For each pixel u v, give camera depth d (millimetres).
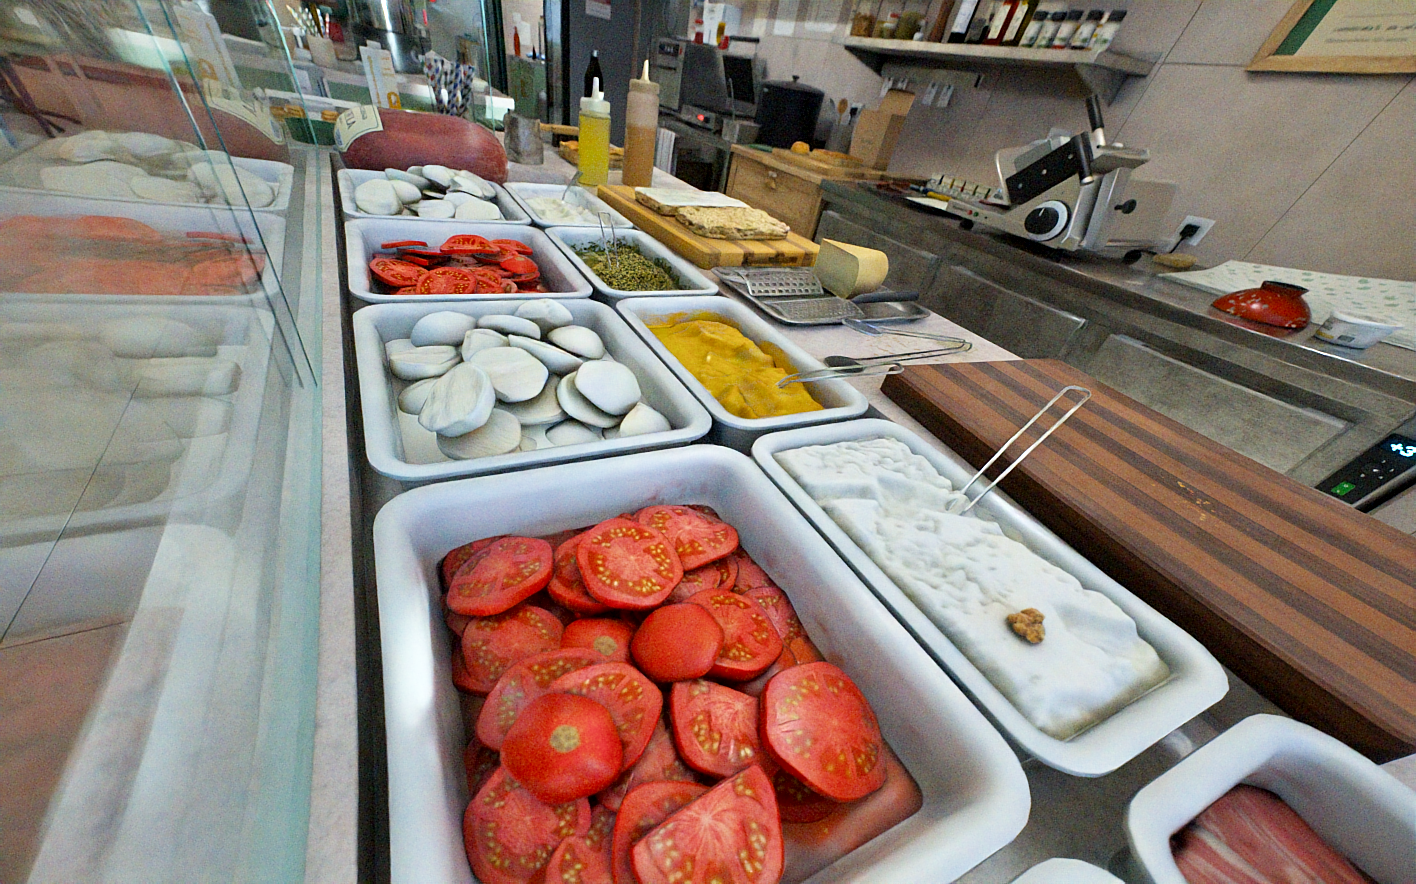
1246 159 1731
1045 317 1634
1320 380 1189
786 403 574
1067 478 469
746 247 933
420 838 213
